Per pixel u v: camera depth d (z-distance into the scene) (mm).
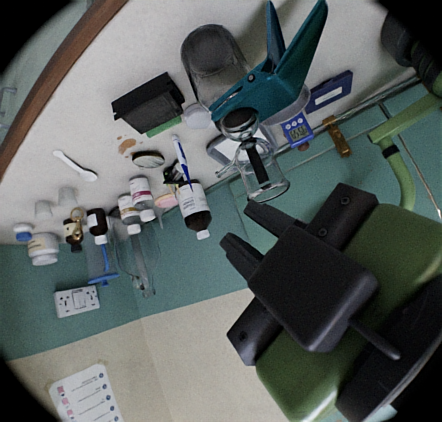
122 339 850
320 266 74
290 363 85
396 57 339
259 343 99
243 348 102
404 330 61
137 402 779
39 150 355
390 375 57
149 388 845
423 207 480
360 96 519
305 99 411
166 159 524
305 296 73
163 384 883
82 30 215
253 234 686
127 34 238
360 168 553
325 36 323
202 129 463
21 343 571
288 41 317
